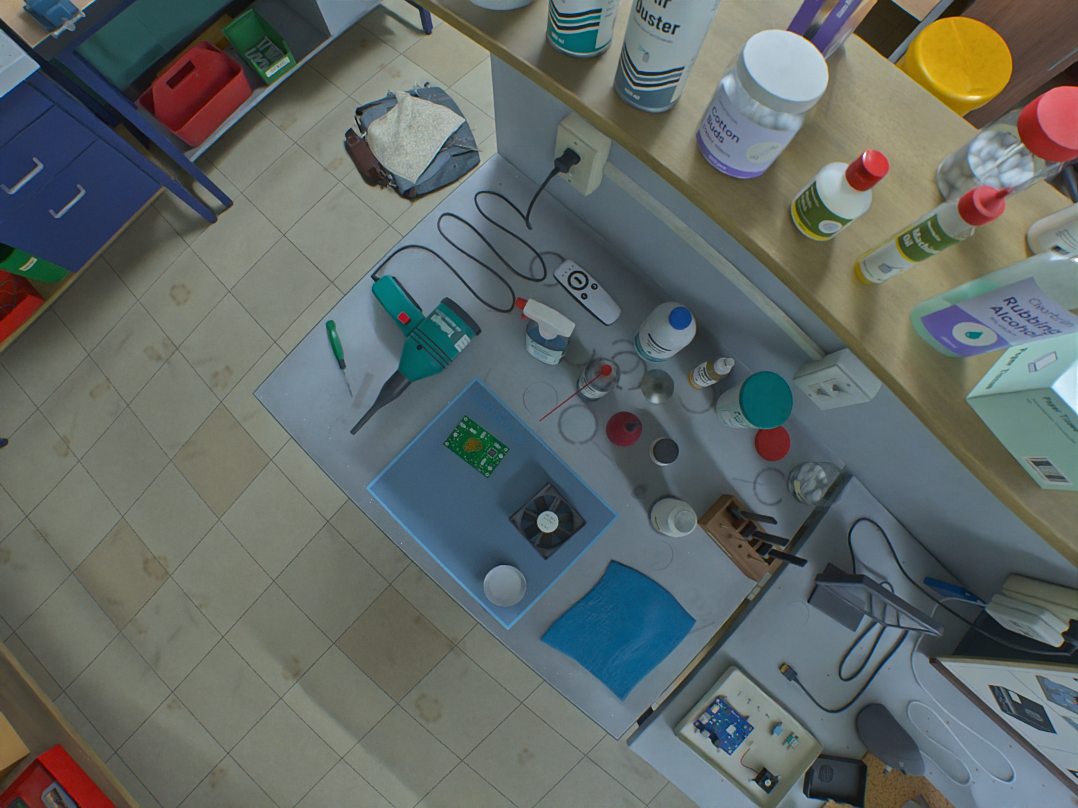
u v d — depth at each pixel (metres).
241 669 1.490
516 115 0.741
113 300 1.682
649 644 0.768
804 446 0.820
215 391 1.632
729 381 0.836
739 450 0.818
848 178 0.330
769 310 0.643
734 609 0.778
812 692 0.754
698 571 0.788
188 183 1.756
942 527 0.705
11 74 0.944
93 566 1.533
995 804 0.726
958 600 0.739
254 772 1.437
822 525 0.799
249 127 1.793
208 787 1.427
